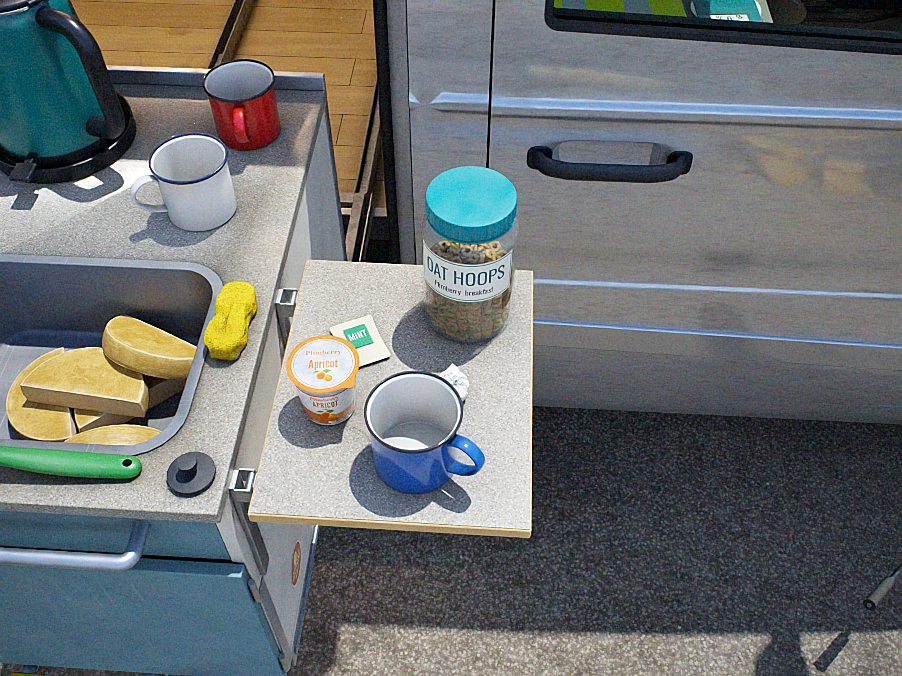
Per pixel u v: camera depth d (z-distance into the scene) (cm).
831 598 188.6
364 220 182.8
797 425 216.5
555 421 217.2
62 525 89.6
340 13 229.5
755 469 208.6
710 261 146.2
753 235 140.7
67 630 107.2
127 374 99.2
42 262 101.7
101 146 111.6
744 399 177.4
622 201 137.0
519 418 89.0
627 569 192.8
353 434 87.7
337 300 98.8
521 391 91.1
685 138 127.8
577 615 186.3
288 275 106.9
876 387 170.0
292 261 108.7
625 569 192.8
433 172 135.6
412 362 93.4
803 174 131.3
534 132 128.5
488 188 85.7
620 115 124.7
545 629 184.4
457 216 83.2
